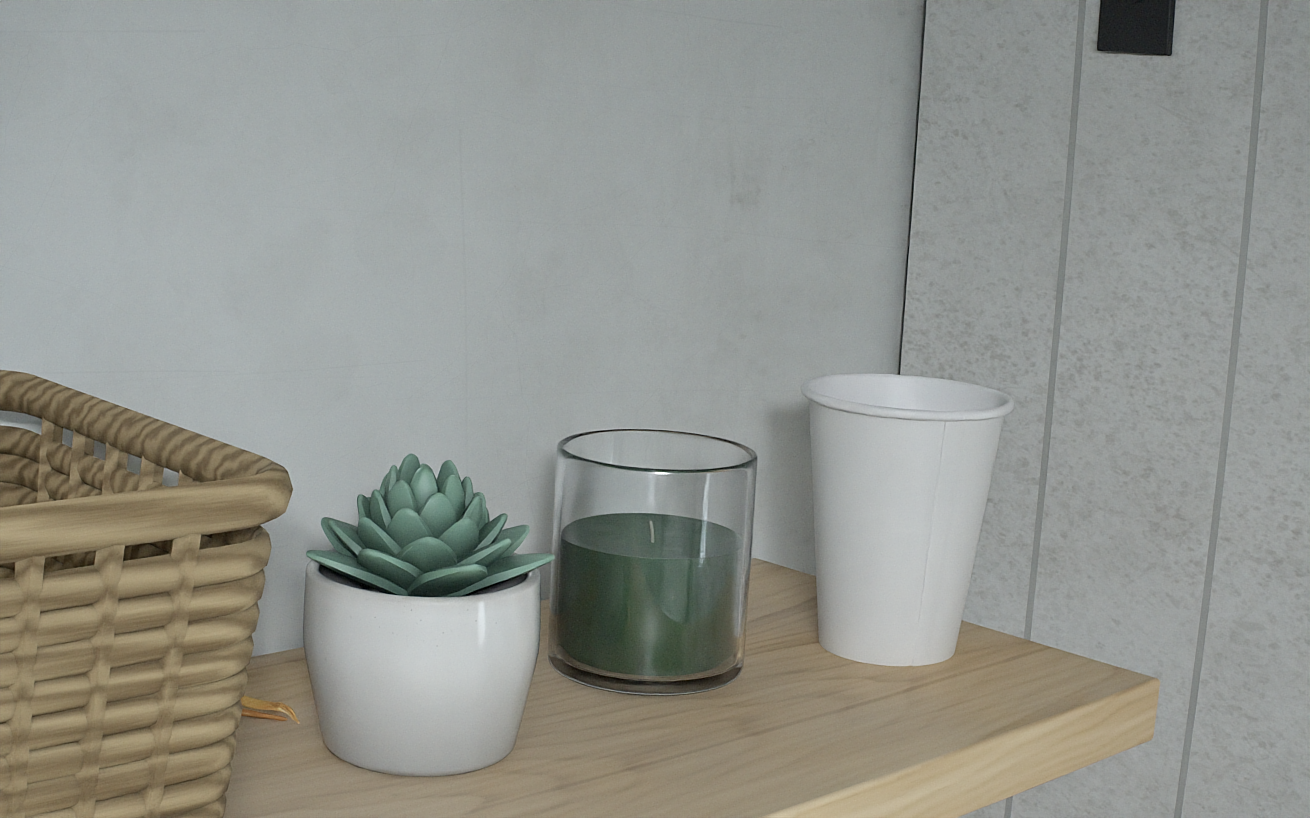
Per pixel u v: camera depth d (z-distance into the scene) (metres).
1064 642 0.960
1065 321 0.944
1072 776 0.962
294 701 0.719
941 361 1.002
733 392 0.946
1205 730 0.903
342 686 0.643
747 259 0.937
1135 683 0.796
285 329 0.759
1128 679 0.801
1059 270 0.943
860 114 0.977
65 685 0.479
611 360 0.885
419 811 0.622
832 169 0.969
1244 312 0.871
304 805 0.620
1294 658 0.866
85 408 0.597
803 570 1.006
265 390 0.757
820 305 0.980
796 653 0.816
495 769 0.664
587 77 0.846
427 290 0.805
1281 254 0.855
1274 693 0.875
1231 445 0.882
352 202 0.771
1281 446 0.863
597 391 0.882
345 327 0.779
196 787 0.518
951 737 0.721
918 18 0.997
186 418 0.734
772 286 0.952
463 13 0.793
